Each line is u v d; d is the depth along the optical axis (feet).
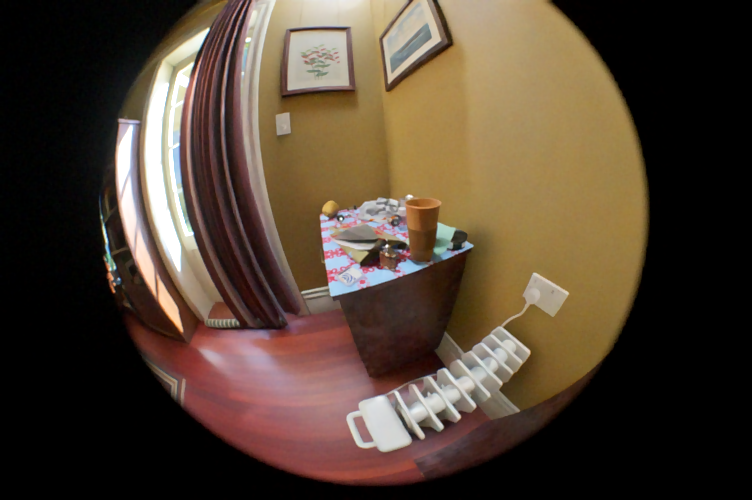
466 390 0.573
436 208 1.158
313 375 1.952
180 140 1.283
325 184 2.893
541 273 0.787
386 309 1.332
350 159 2.921
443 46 1.044
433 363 2.100
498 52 0.644
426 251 1.283
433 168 1.938
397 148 2.694
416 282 1.353
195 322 2.105
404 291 1.335
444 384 0.749
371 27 2.129
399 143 2.592
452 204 1.745
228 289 2.181
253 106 1.982
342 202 3.093
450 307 1.752
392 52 1.900
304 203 2.851
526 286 0.915
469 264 1.598
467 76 1.050
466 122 1.282
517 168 0.931
